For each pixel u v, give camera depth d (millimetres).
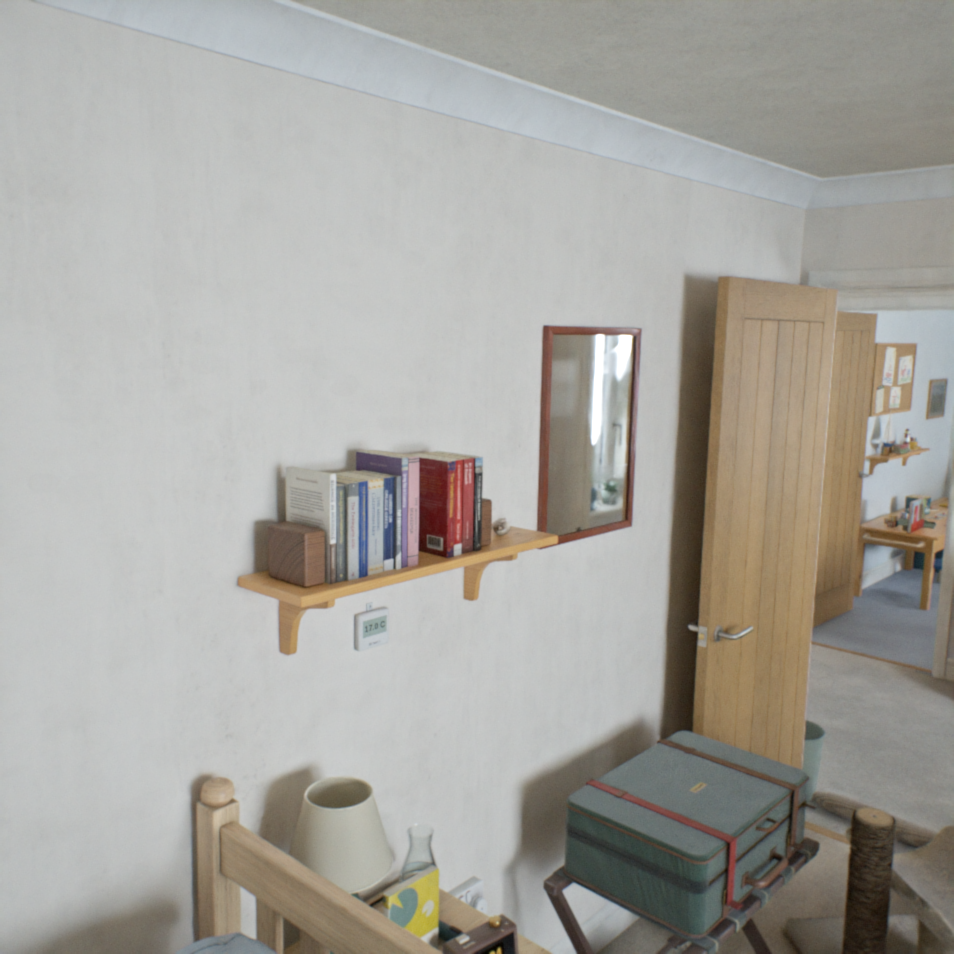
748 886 2236
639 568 2750
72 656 1493
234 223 1617
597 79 1980
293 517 1715
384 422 1929
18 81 1338
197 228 1566
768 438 2931
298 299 1734
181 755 1664
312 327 1765
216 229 1593
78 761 1523
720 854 2100
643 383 2648
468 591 2164
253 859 1585
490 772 2333
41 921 1511
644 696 2858
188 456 1603
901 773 3994
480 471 1914
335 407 1829
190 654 1652
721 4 1530
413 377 1976
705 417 2938
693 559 2989
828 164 2905
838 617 6197
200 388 1605
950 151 2693
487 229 2092
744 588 2923
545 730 2489
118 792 1582
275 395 1721
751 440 2835
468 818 2289
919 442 7536
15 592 1416
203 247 1578
